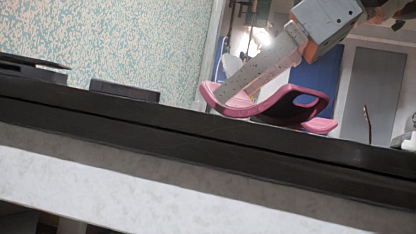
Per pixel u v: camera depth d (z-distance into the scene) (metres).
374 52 6.751
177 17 1.912
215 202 0.292
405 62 6.654
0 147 0.331
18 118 0.317
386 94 6.694
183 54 2.060
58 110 0.310
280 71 0.709
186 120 0.287
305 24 0.593
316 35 0.591
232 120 0.280
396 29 6.098
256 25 5.589
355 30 6.872
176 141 0.289
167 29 1.857
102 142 0.302
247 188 0.288
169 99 1.987
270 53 0.598
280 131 0.273
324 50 0.680
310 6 0.594
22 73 0.537
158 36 1.796
